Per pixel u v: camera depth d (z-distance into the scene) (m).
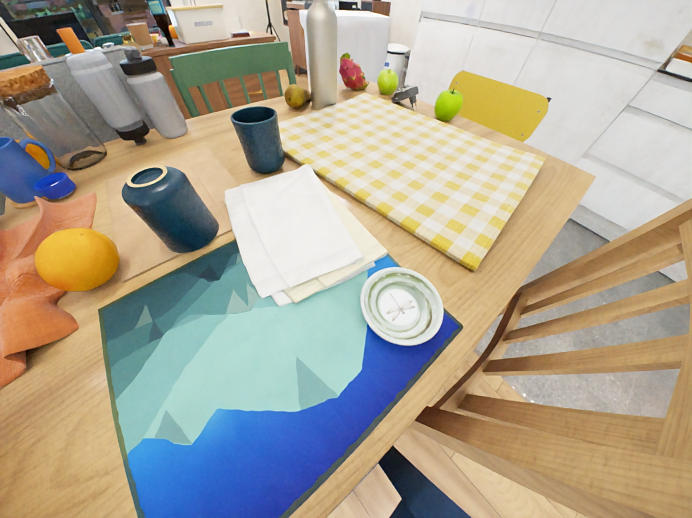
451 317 0.258
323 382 0.212
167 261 0.292
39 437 0.168
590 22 0.938
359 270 0.289
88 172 0.418
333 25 0.485
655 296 0.214
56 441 0.168
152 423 0.184
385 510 0.624
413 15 2.058
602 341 0.961
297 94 0.587
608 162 1.152
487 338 0.965
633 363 0.179
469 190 0.393
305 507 0.157
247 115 0.378
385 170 0.425
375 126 0.549
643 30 0.825
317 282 0.271
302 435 0.186
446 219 0.339
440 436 0.291
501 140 0.560
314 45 0.508
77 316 0.239
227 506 0.154
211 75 0.616
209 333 0.236
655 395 0.814
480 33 1.314
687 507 0.078
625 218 1.204
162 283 0.271
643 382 0.847
